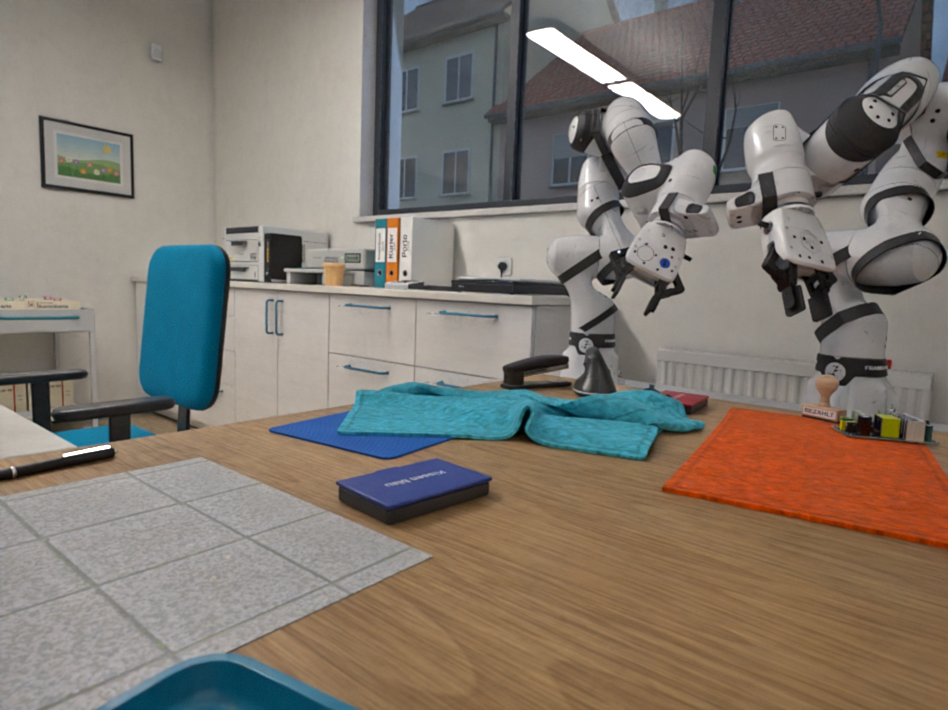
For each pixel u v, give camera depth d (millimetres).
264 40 3772
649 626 326
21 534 405
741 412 927
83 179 3627
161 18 3891
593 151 1550
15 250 3420
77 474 532
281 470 566
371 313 2465
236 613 320
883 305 1818
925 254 1046
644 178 1198
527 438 727
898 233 1078
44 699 250
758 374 1964
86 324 3181
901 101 946
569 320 2153
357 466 588
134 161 3853
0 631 296
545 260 2565
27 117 3400
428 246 2719
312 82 3494
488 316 2033
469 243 2823
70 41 3522
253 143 3920
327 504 485
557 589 362
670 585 373
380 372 2400
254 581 355
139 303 3883
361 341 2516
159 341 1747
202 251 1619
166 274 1739
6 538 398
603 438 692
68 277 3635
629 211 2312
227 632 303
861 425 780
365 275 2852
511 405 799
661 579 380
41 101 3443
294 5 3557
